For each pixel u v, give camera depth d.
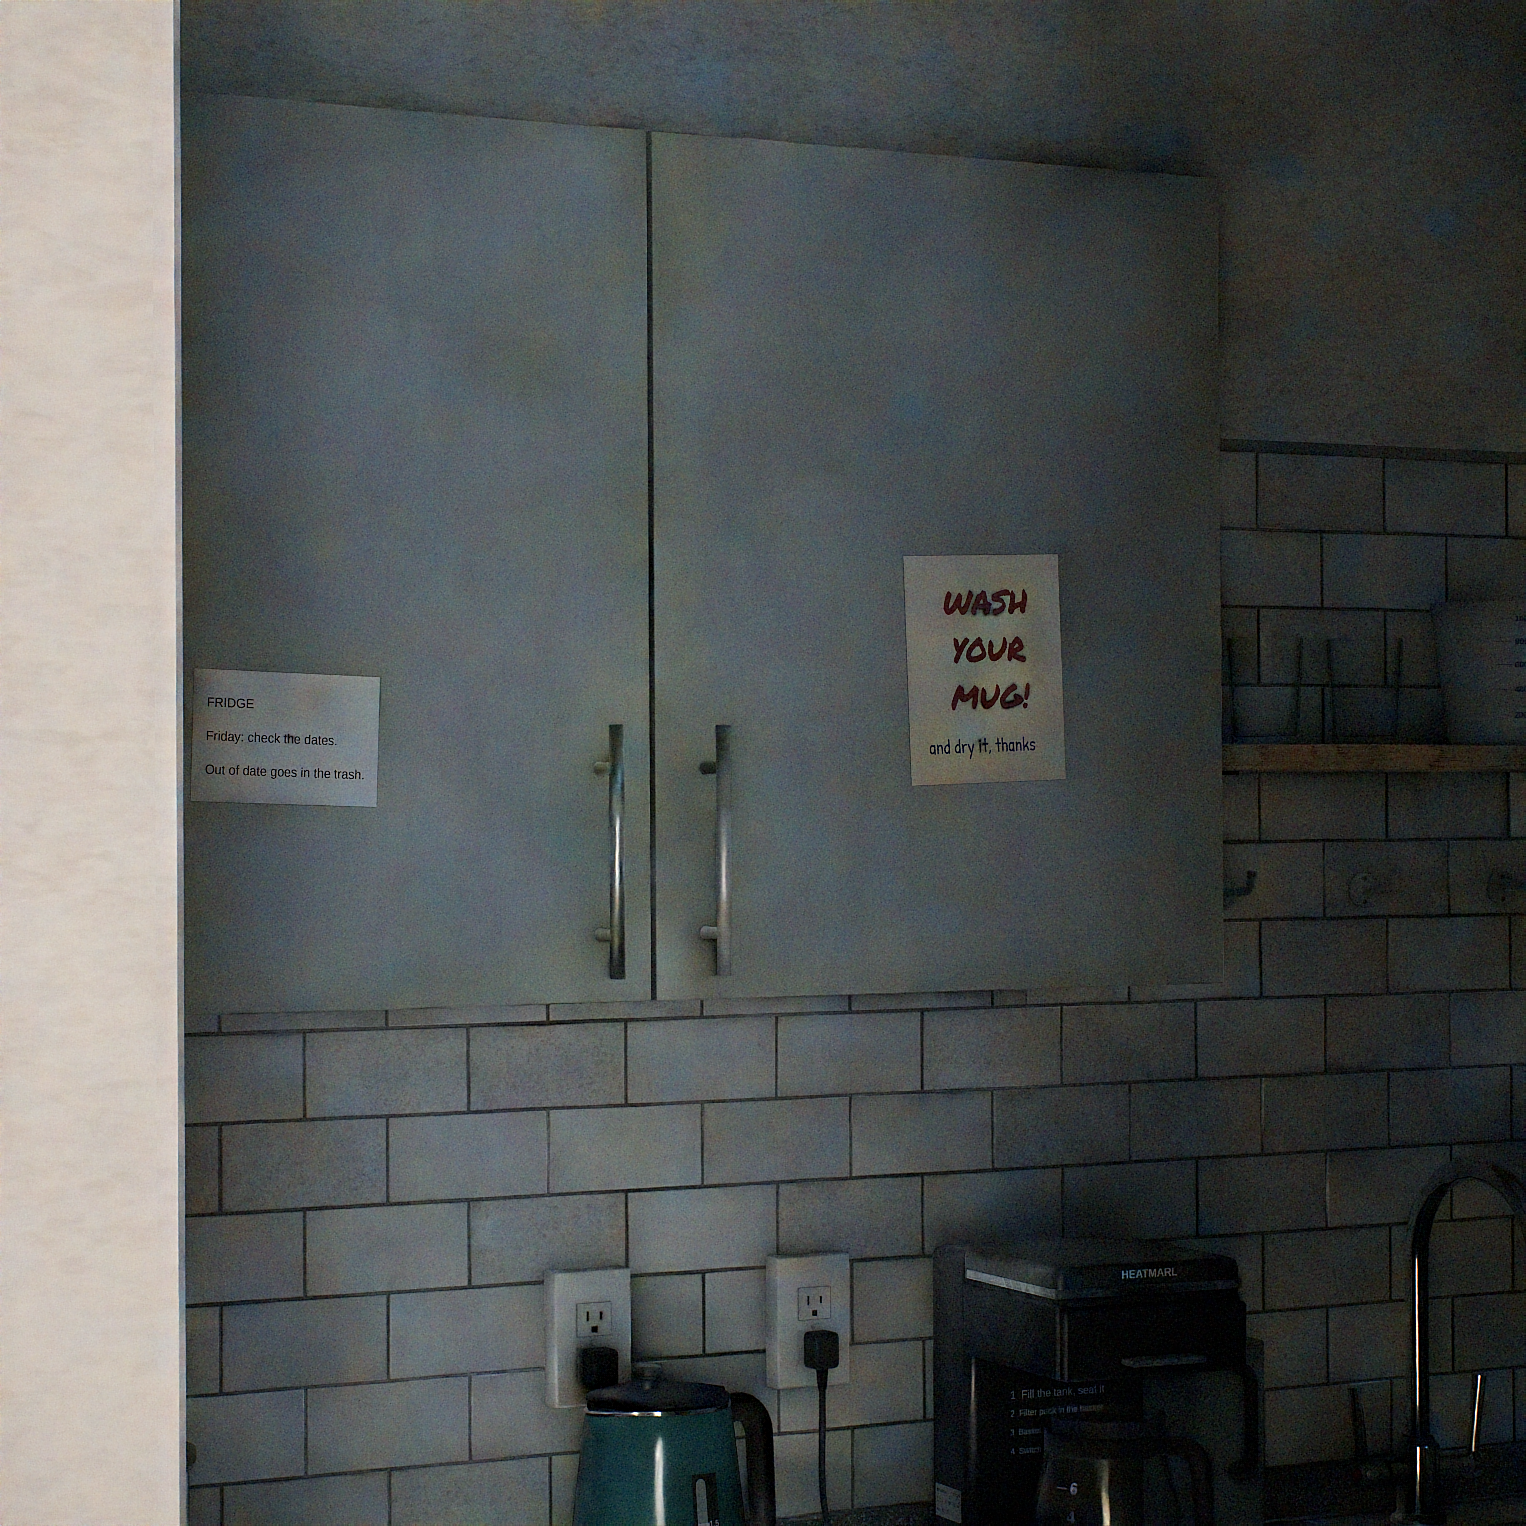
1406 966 3.856
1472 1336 3.887
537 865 3.057
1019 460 3.267
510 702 3.048
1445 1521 3.740
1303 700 3.802
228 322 2.944
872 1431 3.568
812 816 3.171
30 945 0.853
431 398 3.020
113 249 0.864
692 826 3.120
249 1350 3.290
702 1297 3.493
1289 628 3.795
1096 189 3.306
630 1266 3.456
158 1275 0.872
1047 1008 3.661
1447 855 3.885
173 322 0.877
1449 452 3.893
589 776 3.079
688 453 3.123
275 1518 3.299
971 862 3.240
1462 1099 3.885
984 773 3.247
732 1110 3.505
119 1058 0.862
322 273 2.980
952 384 3.238
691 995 3.118
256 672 2.950
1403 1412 3.847
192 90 3.290
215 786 2.934
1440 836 3.877
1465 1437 3.882
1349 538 3.830
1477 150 3.920
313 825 2.970
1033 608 3.271
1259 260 3.795
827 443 3.182
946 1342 3.380
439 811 3.019
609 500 3.090
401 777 3.004
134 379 0.866
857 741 3.192
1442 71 3.901
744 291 3.149
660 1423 3.110
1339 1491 3.800
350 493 2.988
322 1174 3.322
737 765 3.140
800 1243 3.536
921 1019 3.602
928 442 3.227
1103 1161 3.688
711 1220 3.494
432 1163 3.370
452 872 3.023
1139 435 3.323
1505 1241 3.908
